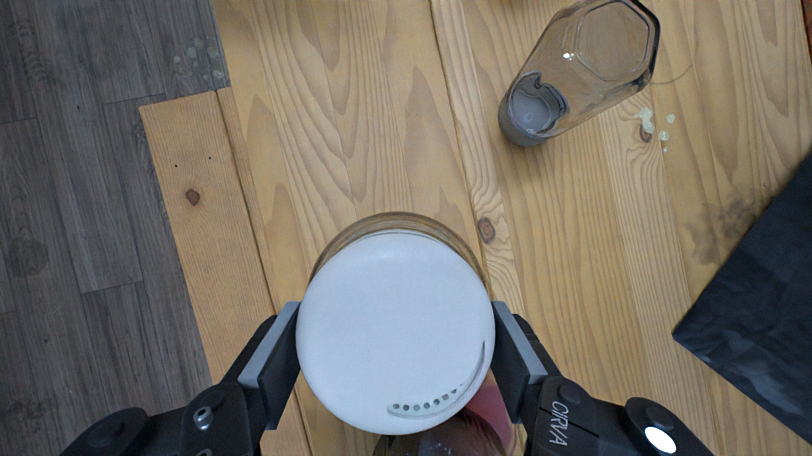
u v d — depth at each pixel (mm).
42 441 896
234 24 189
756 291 201
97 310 897
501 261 199
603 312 203
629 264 203
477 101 197
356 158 194
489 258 199
